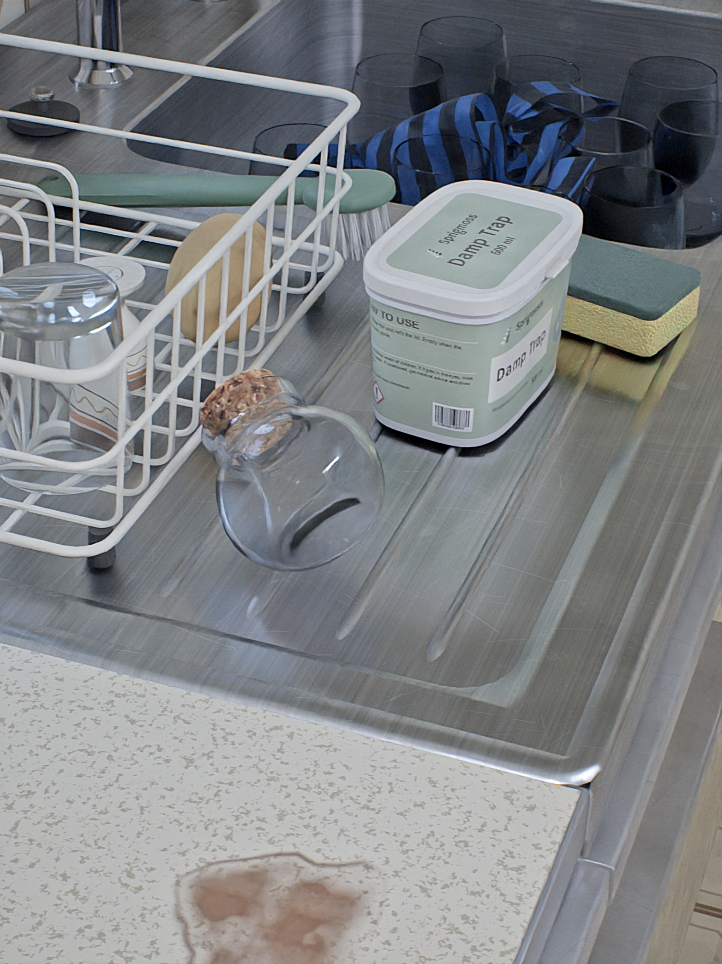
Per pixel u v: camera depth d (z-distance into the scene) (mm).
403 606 955
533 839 812
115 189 1283
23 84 1467
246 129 1611
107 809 820
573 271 1178
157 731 862
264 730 864
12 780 834
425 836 812
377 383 1075
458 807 826
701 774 1195
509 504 1026
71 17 1527
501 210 1101
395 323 1041
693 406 1105
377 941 763
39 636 916
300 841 807
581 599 952
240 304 1043
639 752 927
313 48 1721
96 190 1288
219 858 798
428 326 1032
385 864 798
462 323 1019
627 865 1126
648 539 996
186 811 820
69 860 795
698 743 1216
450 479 1049
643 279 1171
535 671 906
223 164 1577
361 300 1213
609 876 848
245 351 1105
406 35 1726
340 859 799
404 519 1013
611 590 959
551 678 902
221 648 914
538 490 1042
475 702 886
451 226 1083
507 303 1019
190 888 784
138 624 928
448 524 1014
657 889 1111
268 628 938
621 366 1153
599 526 1005
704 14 1632
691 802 1173
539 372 1104
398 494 1036
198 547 987
